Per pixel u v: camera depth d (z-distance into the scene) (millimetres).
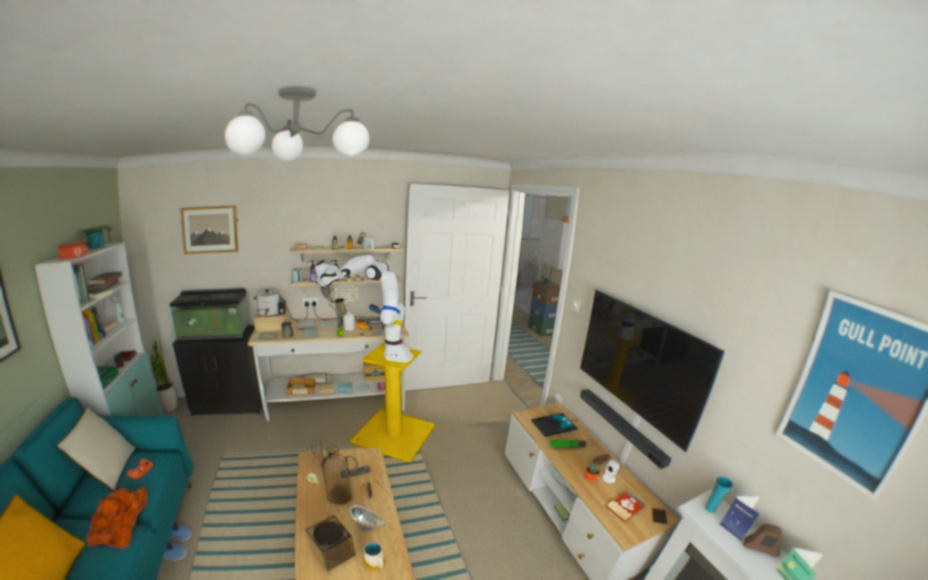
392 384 2727
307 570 1273
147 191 2377
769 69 459
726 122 856
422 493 2338
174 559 1466
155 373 2631
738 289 1353
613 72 697
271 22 507
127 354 2249
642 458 1912
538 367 4315
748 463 1269
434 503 2258
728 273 1398
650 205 1821
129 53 495
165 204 2470
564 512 2069
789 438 1077
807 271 1043
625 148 1694
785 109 608
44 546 809
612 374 2085
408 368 3545
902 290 700
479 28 565
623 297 2080
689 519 1292
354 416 3127
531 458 2264
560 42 587
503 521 2141
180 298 2547
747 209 1275
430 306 3408
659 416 1722
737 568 1042
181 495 1773
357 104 1229
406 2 473
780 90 524
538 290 5267
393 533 1536
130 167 2256
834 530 841
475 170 3267
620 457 2093
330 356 3403
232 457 2389
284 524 1921
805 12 268
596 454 2099
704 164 1440
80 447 1297
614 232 2119
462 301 3496
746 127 843
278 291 2874
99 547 1044
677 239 1667
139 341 2301
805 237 1039
